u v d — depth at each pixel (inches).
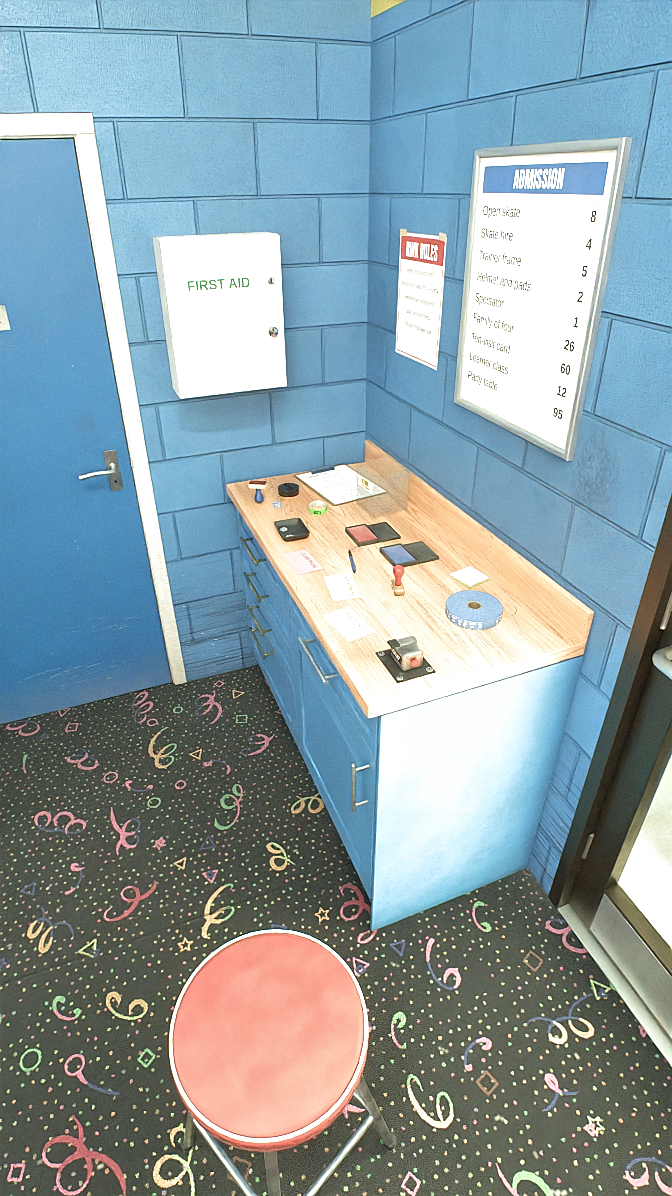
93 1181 52.95
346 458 99.32
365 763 60.45
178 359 76.98
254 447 92.76
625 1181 52.44
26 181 67.61
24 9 59.78
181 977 68.17
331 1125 56.65
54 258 72.31
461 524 75.45
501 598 66.17
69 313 75.77
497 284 60.34
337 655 58.50
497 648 59.09
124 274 75.32
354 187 79.81
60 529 88.75
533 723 62.97
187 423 87.33
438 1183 52.84
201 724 101.13
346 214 81.14
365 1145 55.31
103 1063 60.96
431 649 59.09
